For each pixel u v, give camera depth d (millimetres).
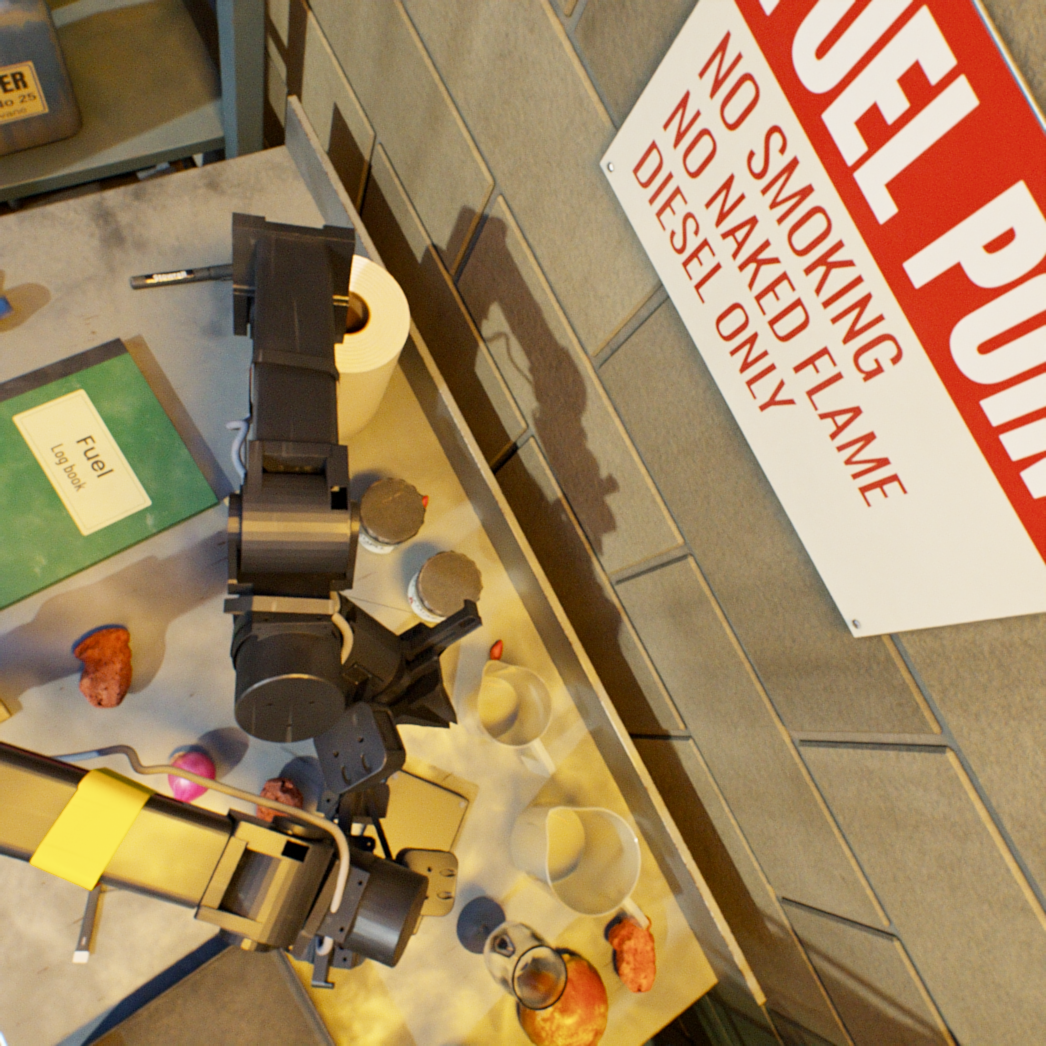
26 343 964
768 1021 1169
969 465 506
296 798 915
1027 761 575
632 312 744
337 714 516
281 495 500
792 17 483
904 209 473
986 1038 752
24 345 962
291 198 1100
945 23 416
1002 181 423
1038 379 449
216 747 933
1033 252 424
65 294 988
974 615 551
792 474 641
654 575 907
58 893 861
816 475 620
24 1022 831
